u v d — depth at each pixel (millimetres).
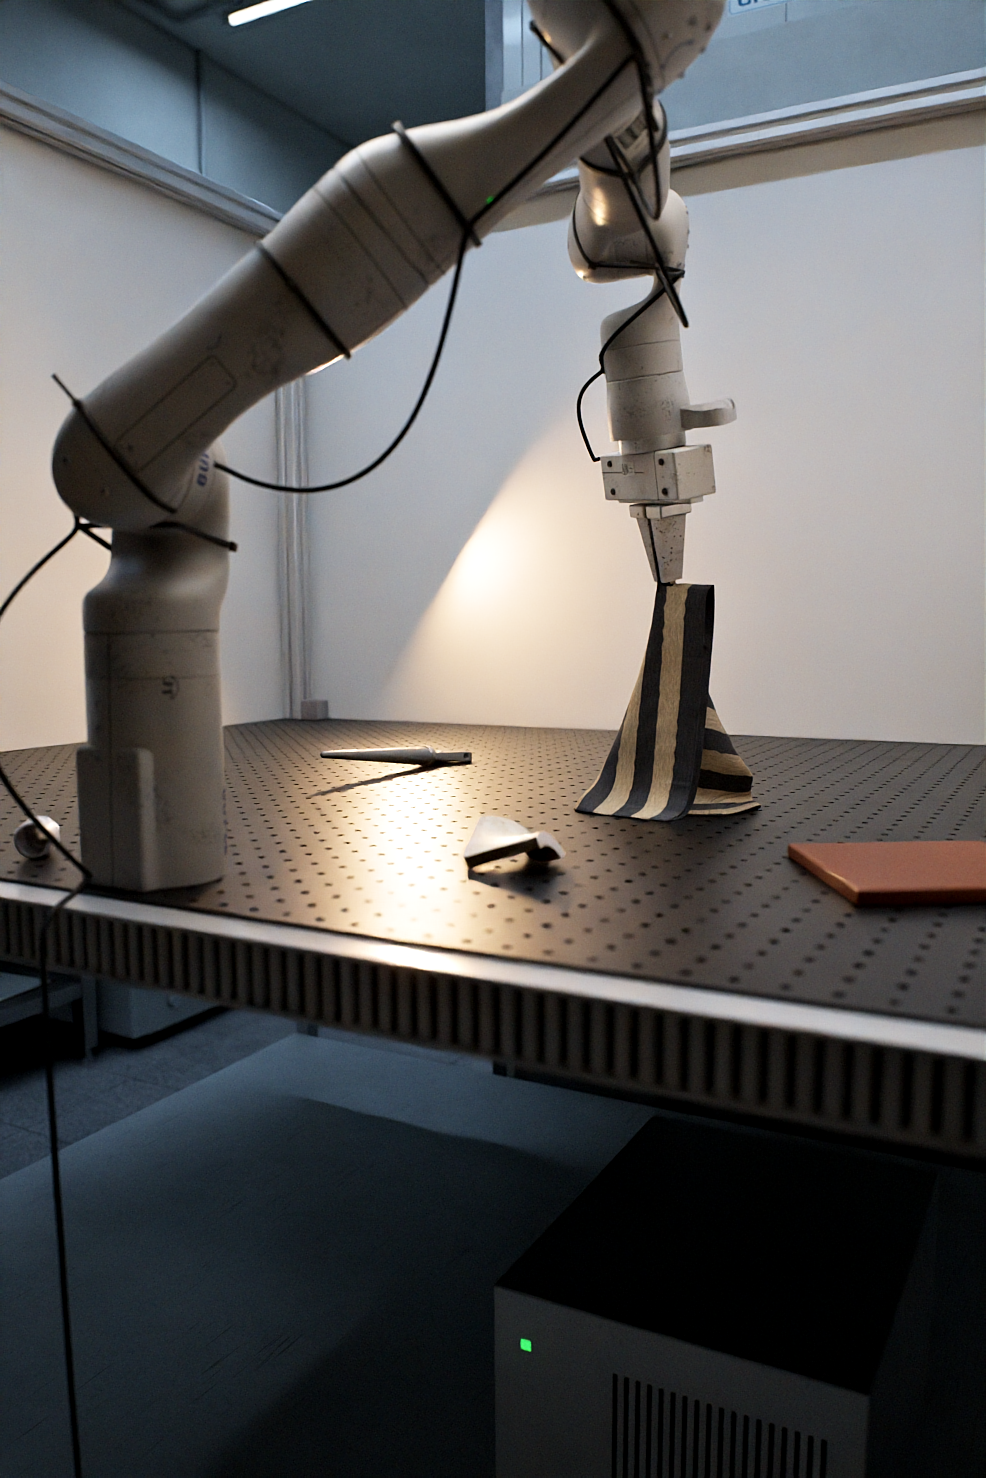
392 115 4061
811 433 1674
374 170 655
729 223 1701
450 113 4050
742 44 1816
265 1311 1299
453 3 3311
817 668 1704
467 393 1944
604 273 961
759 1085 509
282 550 2118
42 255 1619
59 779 1305
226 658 2008
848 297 1630
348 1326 1271
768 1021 502
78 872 804
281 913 687
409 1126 1792
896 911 680
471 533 1967
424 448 1996
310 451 2114
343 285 673
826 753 1516
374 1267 1391
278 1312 1297
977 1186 1574
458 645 2001
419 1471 1045
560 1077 2162
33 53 3024
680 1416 882
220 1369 1194
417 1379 1178
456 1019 584
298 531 2107
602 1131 1769
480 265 1909
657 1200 1096
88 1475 1036
